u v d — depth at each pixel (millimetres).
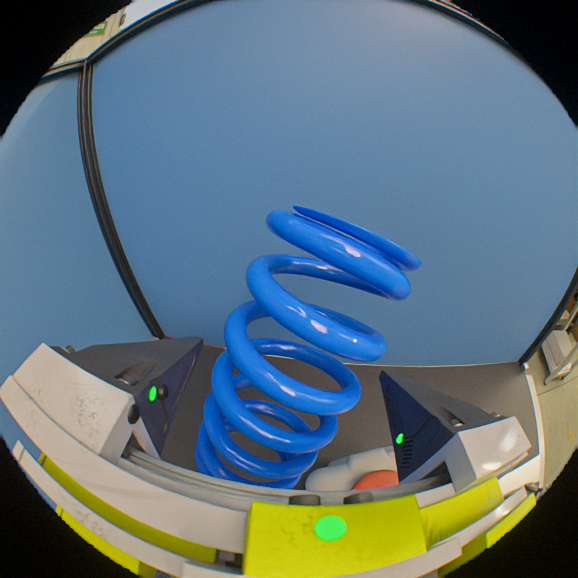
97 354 58
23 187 118
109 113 187
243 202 269
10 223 110
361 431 338
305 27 123
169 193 270
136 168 248
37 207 156
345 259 75
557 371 727
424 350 392
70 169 199
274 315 84
